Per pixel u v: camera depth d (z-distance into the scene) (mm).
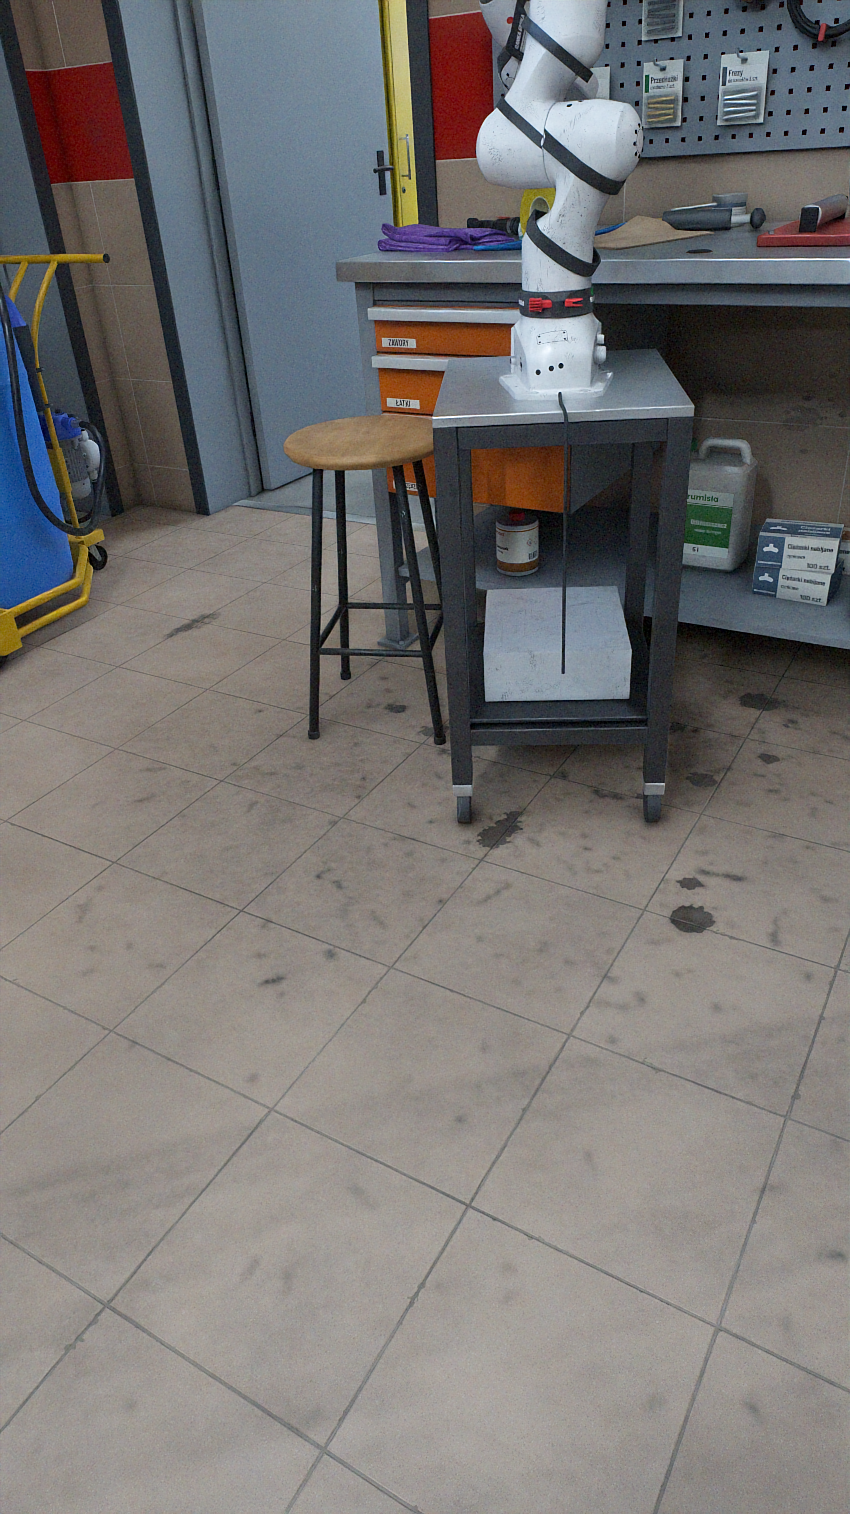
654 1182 1226
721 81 2157
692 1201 1201
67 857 1875
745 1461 965
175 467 3578
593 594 1974
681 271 1763
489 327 2025
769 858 1746
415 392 2183
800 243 1797
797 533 2109
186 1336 1101
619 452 2322
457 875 1759
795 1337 1060
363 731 2210
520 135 1459
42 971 1614
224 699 2379
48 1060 1452
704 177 2290
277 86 3339
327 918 1682
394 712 2274
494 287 1992
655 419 1472
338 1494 963
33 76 3017
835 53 2048
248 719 2288
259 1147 1304
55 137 3125
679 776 1982
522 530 2307
